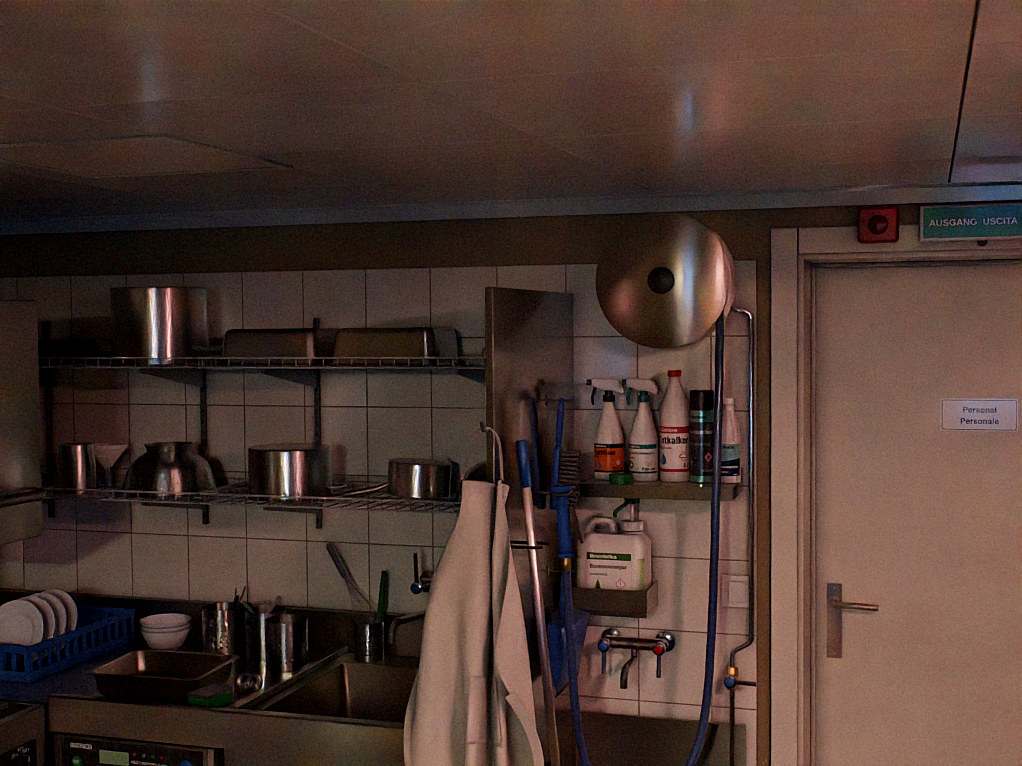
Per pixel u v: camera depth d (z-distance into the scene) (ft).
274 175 9.895
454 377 12.293
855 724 12.168
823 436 12.145
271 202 12.017
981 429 11.725
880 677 12.082
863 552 12.081
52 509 13.655
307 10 4.762
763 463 11.482
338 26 5.019
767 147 8.560
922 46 5.472
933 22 5.036
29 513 10.761
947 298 11.767
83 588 13.625
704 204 11.522
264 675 11.860
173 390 13.205
